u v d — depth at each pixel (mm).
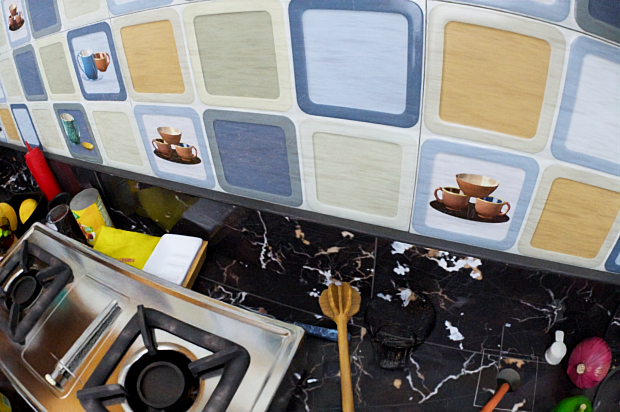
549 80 304
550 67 296
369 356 514
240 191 588
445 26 323
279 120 476
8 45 624
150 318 459
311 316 580
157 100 539
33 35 565
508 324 512
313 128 464
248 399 377
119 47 501
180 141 575
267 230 595
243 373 401
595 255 390
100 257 563
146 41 477
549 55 290
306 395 473
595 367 358
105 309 464
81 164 736
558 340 450
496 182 403
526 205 401
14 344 417
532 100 327
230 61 449
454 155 407
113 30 484
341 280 599
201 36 441
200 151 569
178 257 665
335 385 482
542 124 335
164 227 724
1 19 579
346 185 500
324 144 474
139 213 735
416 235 499
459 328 530
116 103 583
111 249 699
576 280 409
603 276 390
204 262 686
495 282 473
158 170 643
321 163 494
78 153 740
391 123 417
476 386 447
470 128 378
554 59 289
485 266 464
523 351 474
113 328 455
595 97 287
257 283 641
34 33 560
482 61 329
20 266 553
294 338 437
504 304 490
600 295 402
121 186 704
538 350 468
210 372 406
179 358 527
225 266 676
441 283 516
